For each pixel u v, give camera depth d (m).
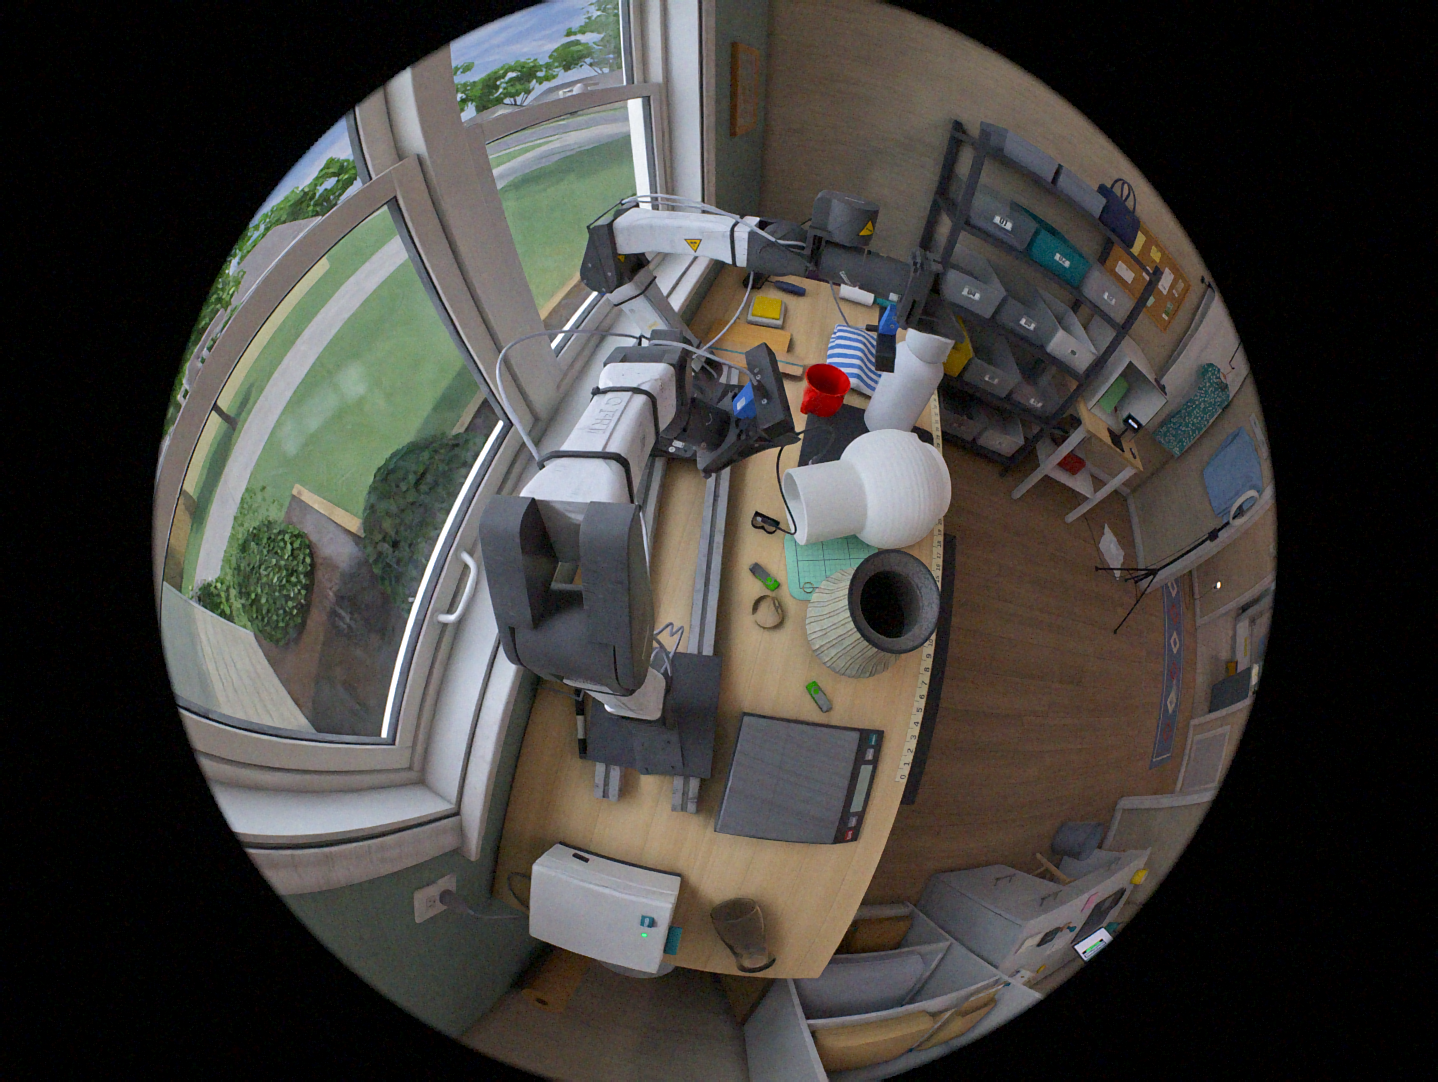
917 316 0.381
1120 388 1.027
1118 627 1.412
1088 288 0.726
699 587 0.656
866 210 0.284
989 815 1.167
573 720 0.607
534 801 0.545
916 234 1.179
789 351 0.918
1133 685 1.290
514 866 0.485
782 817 0.504
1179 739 0.968
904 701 0.615
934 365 0.608
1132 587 1.542
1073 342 0.929
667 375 0.315
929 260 0.319
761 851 0.521
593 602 0.205
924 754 1.318
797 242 0.351
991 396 1.396
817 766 0.535
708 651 0.617
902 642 0.443
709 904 0.476
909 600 0.518
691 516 0.747
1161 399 0.783
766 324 0.944
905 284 0.349
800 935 0.438
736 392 0.474
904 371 0.631
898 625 0.599
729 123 0.618
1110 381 0.946
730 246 0.379
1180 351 0.620
